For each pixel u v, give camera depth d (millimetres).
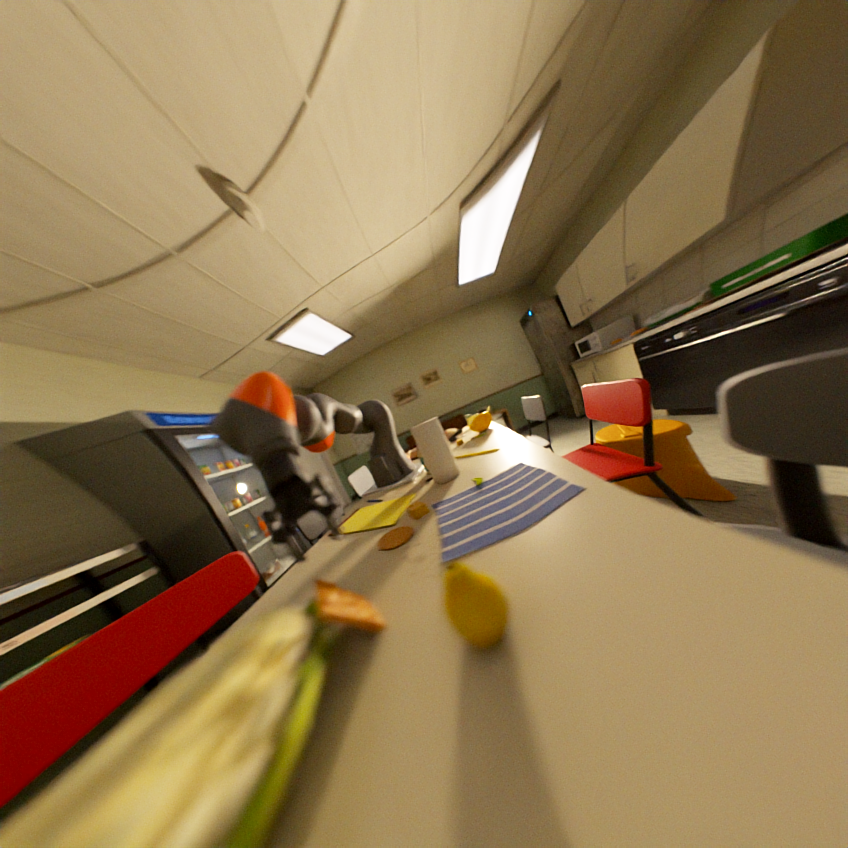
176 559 1539
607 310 2319
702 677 141
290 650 175
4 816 1310
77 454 1447
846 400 364
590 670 145
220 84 975
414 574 329
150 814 131
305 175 1131
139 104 987
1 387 1537
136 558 1514
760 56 1440
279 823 169
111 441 1408
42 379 1614
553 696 142
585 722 134
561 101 1495
